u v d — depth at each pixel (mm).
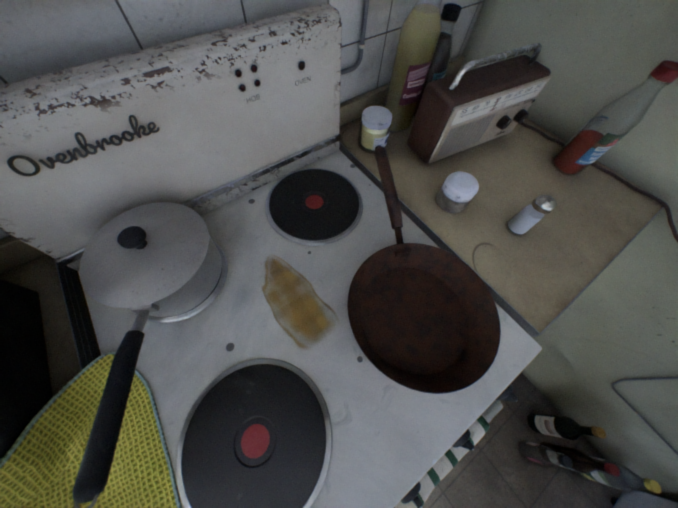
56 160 306
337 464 320
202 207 481
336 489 309
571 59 567
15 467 273
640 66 496
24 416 306
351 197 515
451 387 317
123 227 358
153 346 379
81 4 287
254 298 418
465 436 368
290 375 359
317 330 396
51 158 301
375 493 308
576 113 605
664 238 588
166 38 348
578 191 562
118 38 322
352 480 313
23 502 286
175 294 338
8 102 262
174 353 375
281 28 357
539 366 1105
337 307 415
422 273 435
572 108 606
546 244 493
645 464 921
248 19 385
